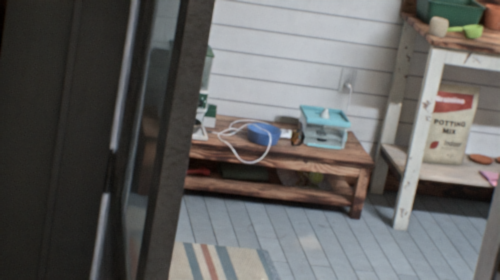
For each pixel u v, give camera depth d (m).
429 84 5.539
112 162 2.696
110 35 2.612
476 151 6.232
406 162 5.659
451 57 5.520
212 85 5.939
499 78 6.130
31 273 2.765
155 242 1.810
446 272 5.352
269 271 5.027
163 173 1.779
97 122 2.665
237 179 5.788
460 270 5.401
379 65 6.024
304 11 5.891
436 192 6.254
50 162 2.693
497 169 5.987
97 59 2.623
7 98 2.638
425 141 5.620
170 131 1.762
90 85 2.638
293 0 5.867
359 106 6.074
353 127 6.103
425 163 5.880
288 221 5.593
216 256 5.077
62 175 2.690
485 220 6.056
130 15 2.620
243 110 5.998
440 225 5.883
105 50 2.620
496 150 6.245
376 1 5.925
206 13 1.717
